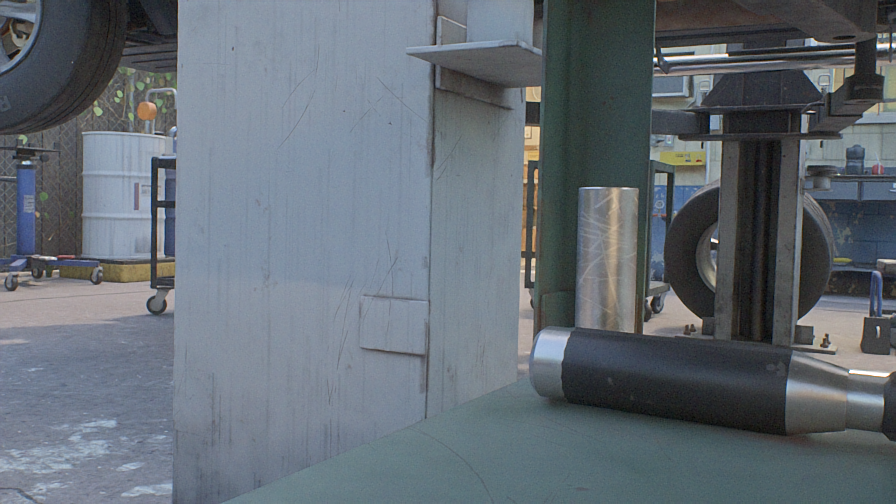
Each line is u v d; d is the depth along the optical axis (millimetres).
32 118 2434
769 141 3646
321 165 820
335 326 817
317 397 830
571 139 480
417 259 771
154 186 4068
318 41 818
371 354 798
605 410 361
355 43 797
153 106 6226
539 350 361
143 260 5818
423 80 763
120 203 5834
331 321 820
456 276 820
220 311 888
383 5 781
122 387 2491
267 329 858
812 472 280
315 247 826
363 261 800
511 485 258
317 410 831
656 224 7135
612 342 351
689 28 2545
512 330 946
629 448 303
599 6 477
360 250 801
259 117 855
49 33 2378
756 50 3058
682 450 302
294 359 843
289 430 848
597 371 347
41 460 1775
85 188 5903
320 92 818
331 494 246
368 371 800
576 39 478
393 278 784
